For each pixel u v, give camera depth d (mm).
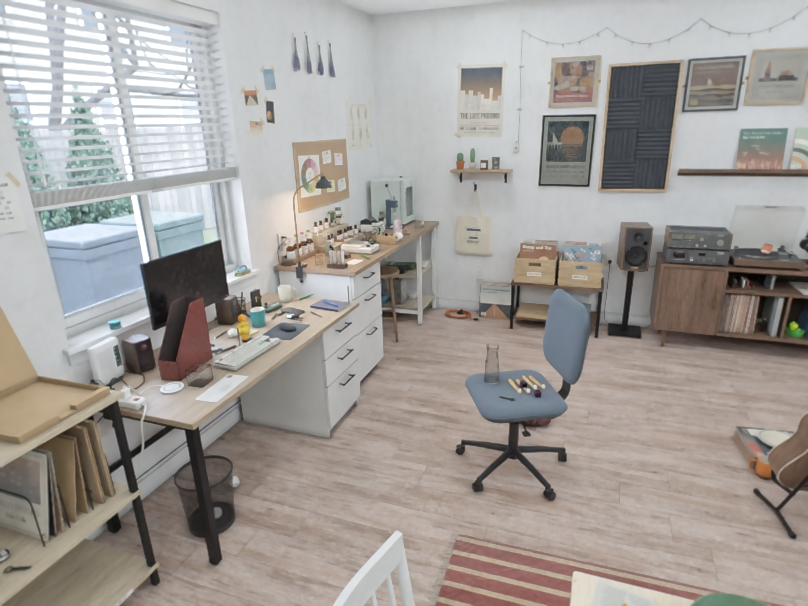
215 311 3110
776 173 4039
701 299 4073
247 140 3245
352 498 2668
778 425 3204
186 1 2689
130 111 2557
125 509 2599
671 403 3479
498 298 5028
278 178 3590
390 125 4969
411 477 2816
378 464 2930
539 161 4614
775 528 2407
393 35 4699
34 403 1841
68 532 1841
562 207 4671
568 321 2566
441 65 4640
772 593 2081
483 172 4633
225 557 2321
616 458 2931
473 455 2988
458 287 5256
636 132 4251
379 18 4694
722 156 4134
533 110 4499
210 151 3147
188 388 2268
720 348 4284
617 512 2529
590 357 4180
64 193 2195
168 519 2556
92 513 1930
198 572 2246
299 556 2317
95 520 1895
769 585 2117
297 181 3794
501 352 4311
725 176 4170
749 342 4383
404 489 2725
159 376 2385
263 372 2401
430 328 4851
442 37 4564
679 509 2538
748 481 2720
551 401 2577
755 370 3900
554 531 2422
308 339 2760
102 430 2449
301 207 3876
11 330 1964
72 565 2172
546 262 4488
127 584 2074
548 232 4782
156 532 2475
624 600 1220
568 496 2644
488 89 4568
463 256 5134
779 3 3725
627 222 4451
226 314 2961
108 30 2317
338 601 1076
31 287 2079
